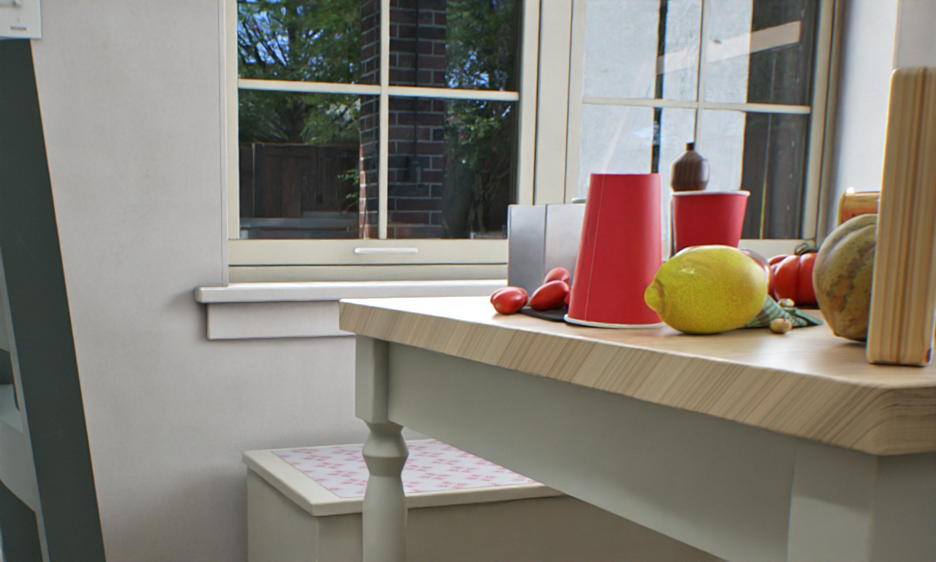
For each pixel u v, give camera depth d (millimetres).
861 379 599
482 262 2242
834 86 2445
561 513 1698
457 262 2224
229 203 2053
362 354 1373
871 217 775
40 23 1749
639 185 920
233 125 2032
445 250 2211
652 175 924
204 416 1947
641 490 857
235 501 1992
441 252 2209
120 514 1927
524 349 942
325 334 1980
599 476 912
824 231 2501
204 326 1920
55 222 624
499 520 1665
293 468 1782
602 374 830
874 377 608
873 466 609
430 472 1748
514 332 958
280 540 1754
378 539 1394
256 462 1838
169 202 1865
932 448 595
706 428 777
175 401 1925
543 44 2201
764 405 664
